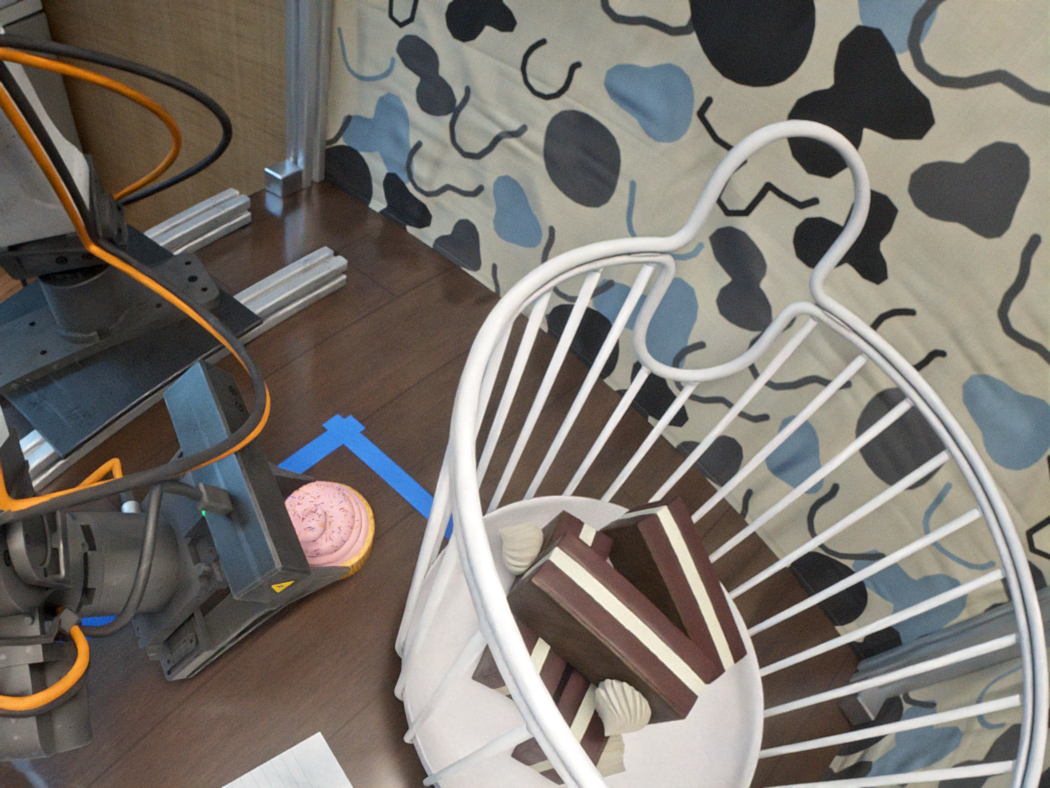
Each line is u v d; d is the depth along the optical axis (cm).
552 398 48.3
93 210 31.0
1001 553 19.6
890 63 14.0
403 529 45.6
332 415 47.3
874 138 17.8
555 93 30.0
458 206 45.0
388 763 42.7
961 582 32.0
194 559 32.3
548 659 37.8
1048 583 25.5
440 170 42.9
